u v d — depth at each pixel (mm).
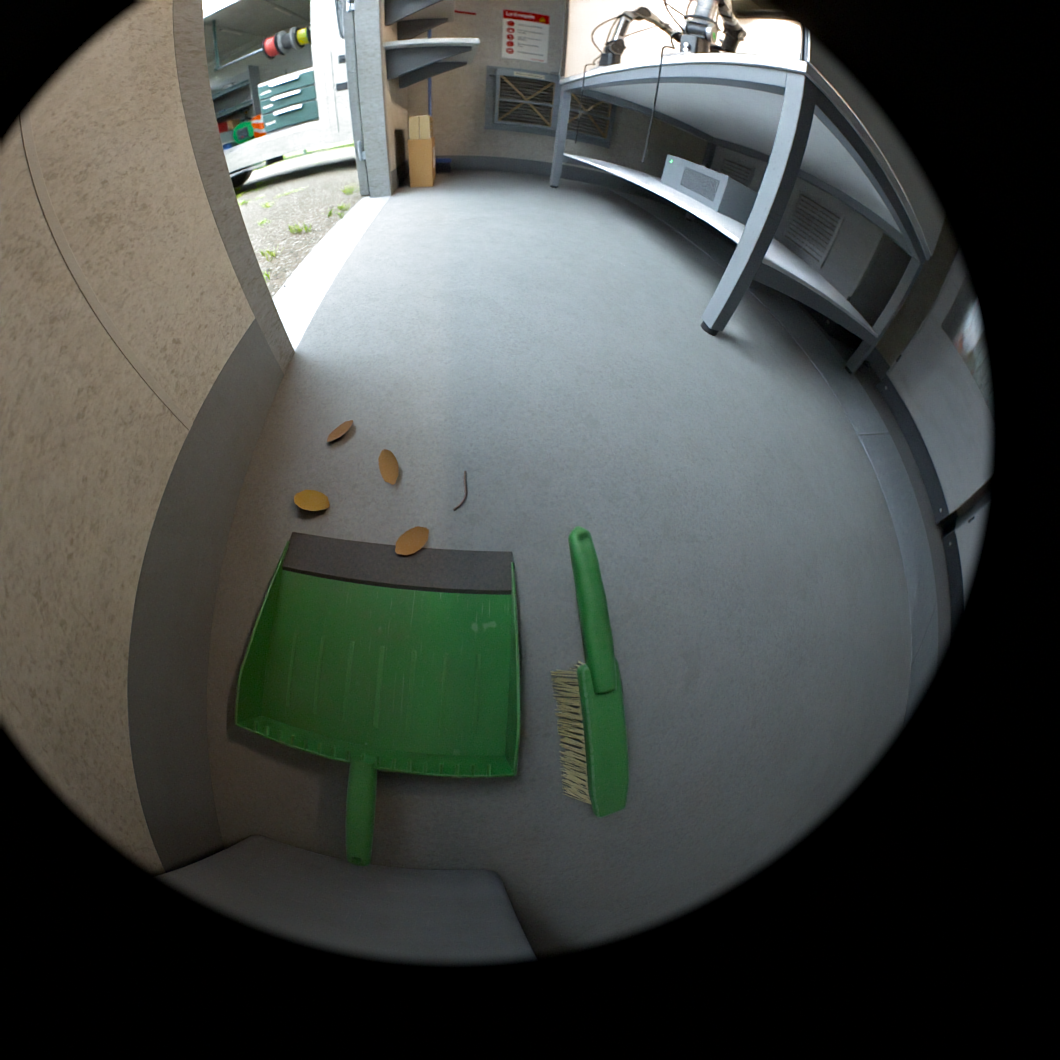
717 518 311
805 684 142
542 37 799
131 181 107
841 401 462
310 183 1767
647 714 190
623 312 572
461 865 93
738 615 234
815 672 145
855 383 535
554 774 164
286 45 973
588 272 678
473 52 699
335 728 191
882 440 375
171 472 221
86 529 116
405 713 207
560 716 203
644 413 412
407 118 1347
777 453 366
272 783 140
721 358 506
